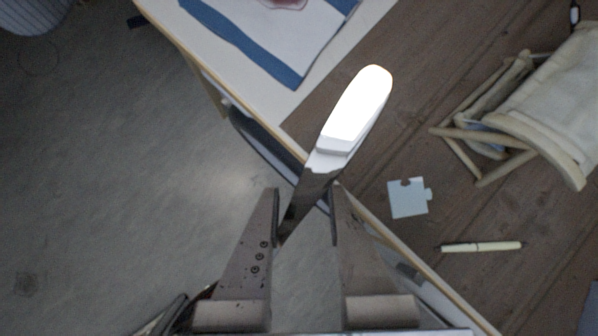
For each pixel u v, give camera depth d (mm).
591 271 475
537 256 467
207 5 421
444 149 462
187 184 1295
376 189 448
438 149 461
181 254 1276
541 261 468
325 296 1326
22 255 1213
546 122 318
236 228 1305
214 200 1302
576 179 305
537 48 489
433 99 465
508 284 460
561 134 309
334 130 158
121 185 1268
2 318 1192
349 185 444
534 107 332
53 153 1248
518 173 472
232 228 1303
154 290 1257
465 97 471
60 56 1273
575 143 306
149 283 1256
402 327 118
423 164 457
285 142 443
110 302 1237
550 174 478
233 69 440
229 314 123
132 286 1249
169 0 436
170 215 1281
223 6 427
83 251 1238
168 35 445
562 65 347
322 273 1331
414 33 468
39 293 1211
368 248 145
